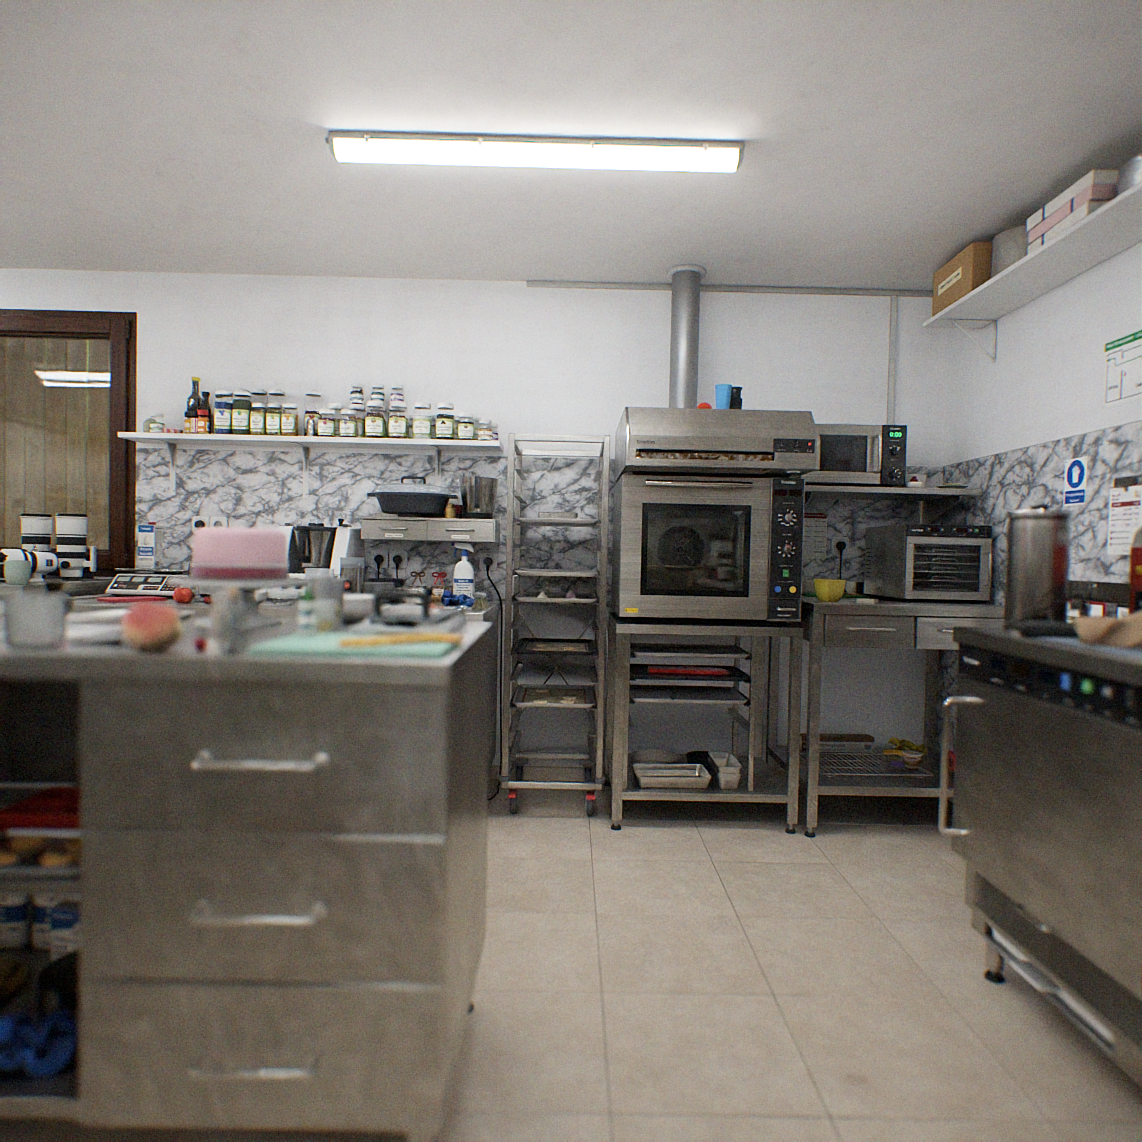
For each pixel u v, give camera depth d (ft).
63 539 11.108
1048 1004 6.336
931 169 8.289
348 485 12.064
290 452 12.044
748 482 9.797
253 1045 4.078
